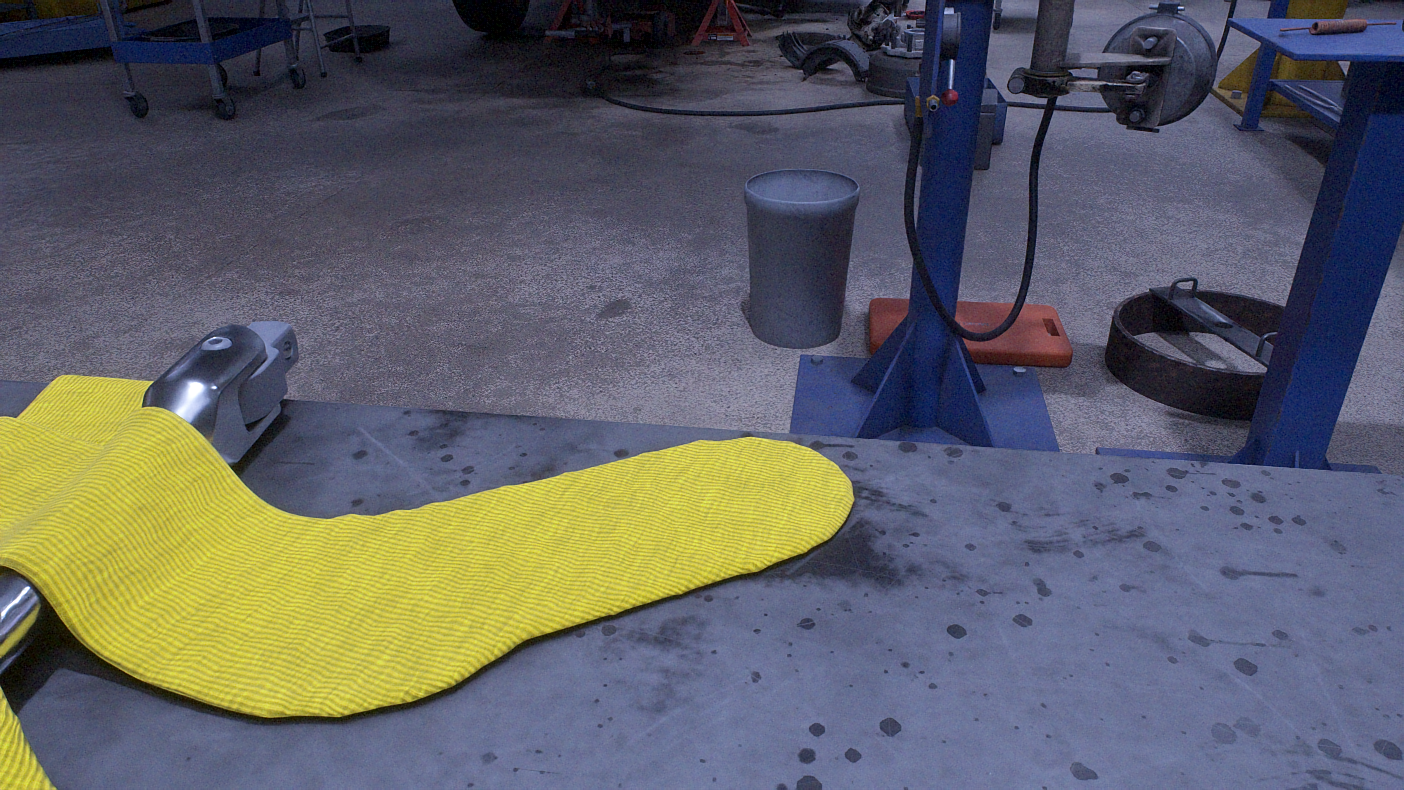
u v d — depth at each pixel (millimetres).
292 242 3073
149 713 255
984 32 1681
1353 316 1548
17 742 229
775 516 318
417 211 3315
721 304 2621
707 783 233
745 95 4743
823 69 5248
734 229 3122
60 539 271
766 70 5245
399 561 300
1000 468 348
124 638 268
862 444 362
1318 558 302
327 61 5626
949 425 2010
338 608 282
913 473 346
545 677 264
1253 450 1724
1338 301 1540
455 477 347
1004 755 239
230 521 314
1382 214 1471
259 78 5241
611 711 253
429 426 378
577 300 2656
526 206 3346
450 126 4301
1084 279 2735
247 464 356
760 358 2346
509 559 299
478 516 319
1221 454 1959
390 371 2314
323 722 251
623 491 332
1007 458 353
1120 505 328
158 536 294
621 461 348
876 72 4694
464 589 288
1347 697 254
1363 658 266
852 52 4901
